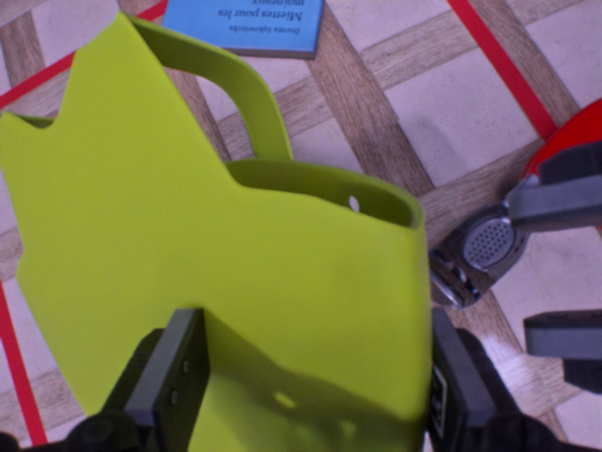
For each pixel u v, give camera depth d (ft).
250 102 0.490
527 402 0.823
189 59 0.409
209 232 0.319
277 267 0.288
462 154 0.942
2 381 0.990
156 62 0.300
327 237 0.256
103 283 0.452
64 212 0.457
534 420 0.228
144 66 0.306
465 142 0.946
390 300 0.244
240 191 0.289
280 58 1.049
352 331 0.267
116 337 0.476
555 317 0.248
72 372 0.612
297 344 0.301
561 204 0.238
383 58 1.015
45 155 0.444
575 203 0.232
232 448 0.402
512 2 0.998
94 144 0.378
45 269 0.545
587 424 0.798
